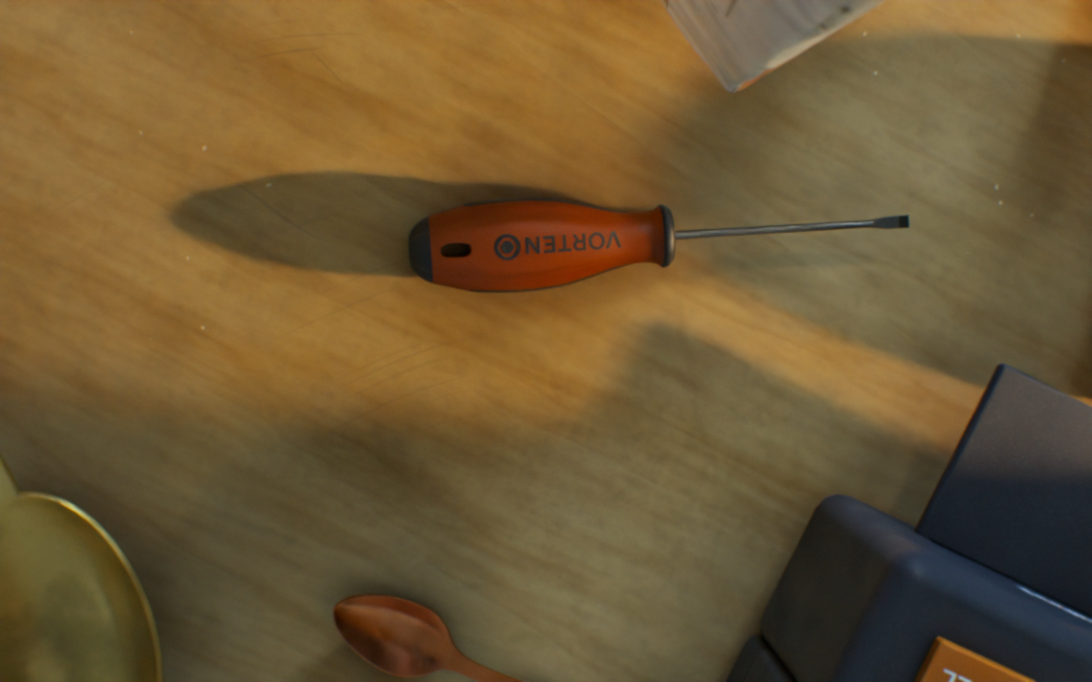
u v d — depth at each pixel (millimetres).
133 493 412
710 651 434
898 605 352
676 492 427
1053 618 360
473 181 411
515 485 422
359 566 420
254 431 413
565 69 410
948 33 420
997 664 354
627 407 423
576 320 419
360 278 411
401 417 417
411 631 424
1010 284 430
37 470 408
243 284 408
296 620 420
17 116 397
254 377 411
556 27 409
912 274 427
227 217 405
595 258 395
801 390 428
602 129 413
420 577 423
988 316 431
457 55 407
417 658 423
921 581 352
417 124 408
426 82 407
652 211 402
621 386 422
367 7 403
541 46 409
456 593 424
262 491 415
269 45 401
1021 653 356
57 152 399
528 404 420
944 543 402
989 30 421
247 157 404
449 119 408
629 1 410
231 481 414
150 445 411
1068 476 403
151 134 401
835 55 417
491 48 407
